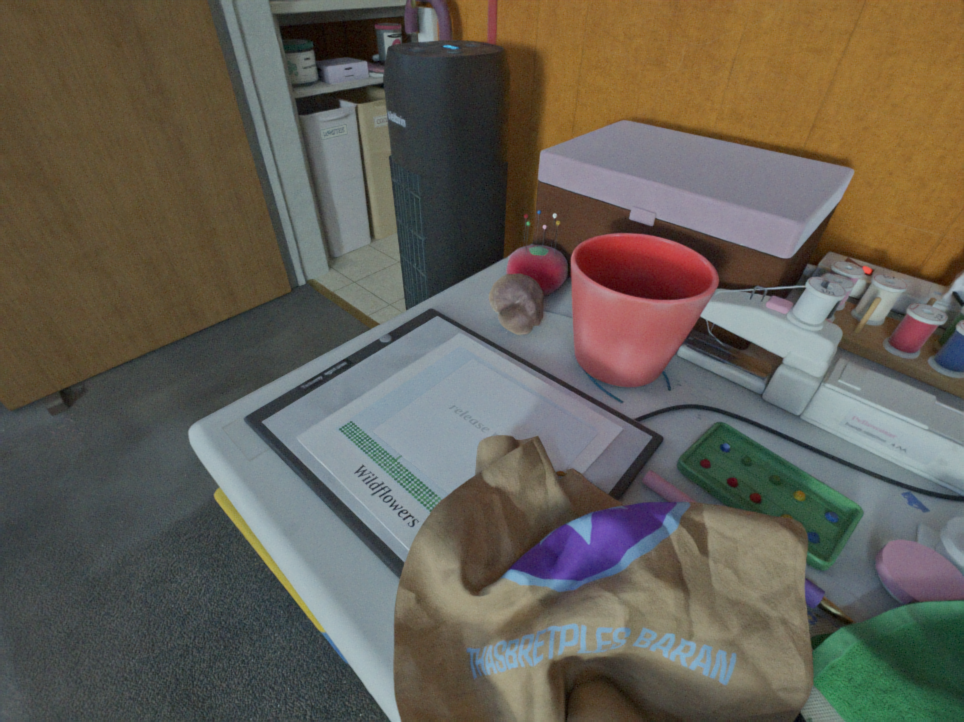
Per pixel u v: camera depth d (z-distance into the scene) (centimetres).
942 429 31.9
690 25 54.1
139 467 121.7
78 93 115.3
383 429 35.0
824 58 47.5
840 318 45.8
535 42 68.0
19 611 95.0
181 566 102.3
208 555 104.2
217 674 87.1
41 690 84.9
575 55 64.9
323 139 176.8
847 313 46.5
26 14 103.7
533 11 66.1
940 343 42.1
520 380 39.3
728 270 40.9
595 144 50.0
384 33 189.3
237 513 85.2
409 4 74.2
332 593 26.8
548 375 40.1
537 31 67.1
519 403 37.2
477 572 23.5
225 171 147.0
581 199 47.6
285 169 164.5
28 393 135.5
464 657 23.5
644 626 19.8
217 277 159.9
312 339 162.6
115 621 93.8
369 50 207.1
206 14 126.4
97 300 137.6
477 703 22.3
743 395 39.3
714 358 41.0
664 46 56.9
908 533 30.0
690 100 57.6
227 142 143.8
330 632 26.3
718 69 54.2
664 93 59.3
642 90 61.0
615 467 32.8
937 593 25.8
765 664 20.2
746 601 21.3
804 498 31.2
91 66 114.8
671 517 22.7
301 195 173.0
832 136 49.9
